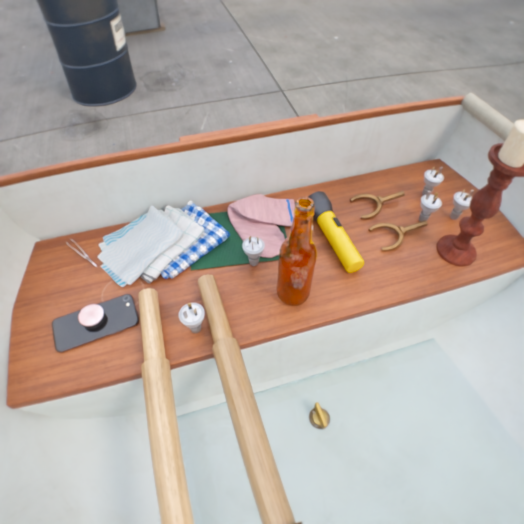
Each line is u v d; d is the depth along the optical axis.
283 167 0.801
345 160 0.839
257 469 0.469
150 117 2.138
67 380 0.575
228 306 0.658
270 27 2.914
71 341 0.607
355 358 0.819
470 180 0.859
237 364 0.553
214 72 2.458
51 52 2.705
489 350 0.777
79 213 0.739
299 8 3.185
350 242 0.702
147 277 0.680
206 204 0.817
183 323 0.578
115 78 2.142
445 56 2.669
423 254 0.730
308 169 0.827
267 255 0.716
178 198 0.782
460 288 0.708
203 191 0.787
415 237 0.756
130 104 2.222
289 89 2.335
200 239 0.719
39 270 0.703
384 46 2.733
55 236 0.764
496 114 0.759
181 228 0.725
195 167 0.735
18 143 2.003
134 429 0.695
